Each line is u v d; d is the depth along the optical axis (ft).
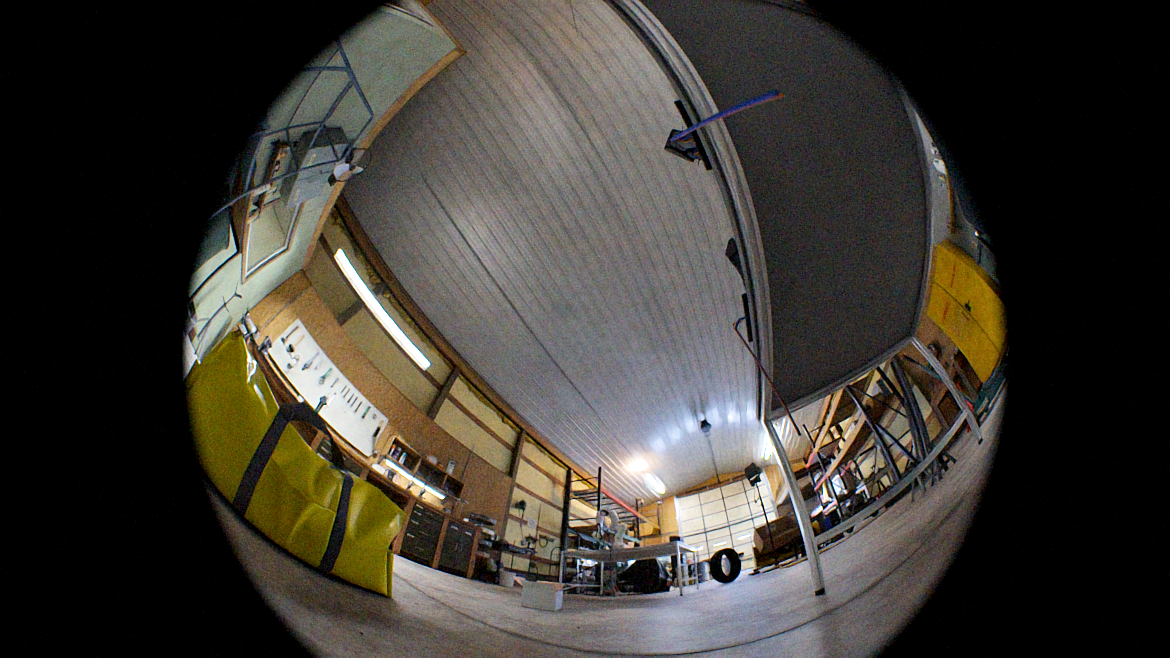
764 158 1.161
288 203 2.154
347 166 3.631
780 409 2.825
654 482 30.957
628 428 23.715
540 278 14.770
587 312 16.489
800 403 2.693
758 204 1.402
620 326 17.369
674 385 21.435
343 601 0.414
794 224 1.440
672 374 20.643
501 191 11.451
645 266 15.152
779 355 2.289
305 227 4.392
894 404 8.720
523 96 8.270
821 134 0.860
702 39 0.582
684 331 18.074
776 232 1.514
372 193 9.214
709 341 18.204
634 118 9.109
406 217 10.885
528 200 12.030
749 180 1.298
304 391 5.859
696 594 5.542
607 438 24.245
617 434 24.073
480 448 16.115
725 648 0.740
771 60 0.541
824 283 1.715
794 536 8.157
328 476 1.052
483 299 14.894
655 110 8.561
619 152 10.667
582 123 9.693
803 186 1.218
